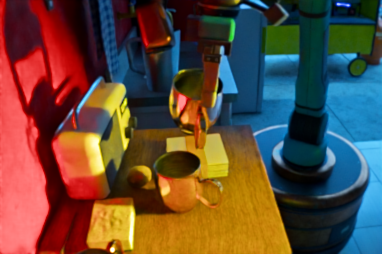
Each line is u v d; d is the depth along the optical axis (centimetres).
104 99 67.1
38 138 56.5
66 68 71.3
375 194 178.0
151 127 115.5
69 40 73.4
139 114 112.7
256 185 65.2
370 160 205.6
